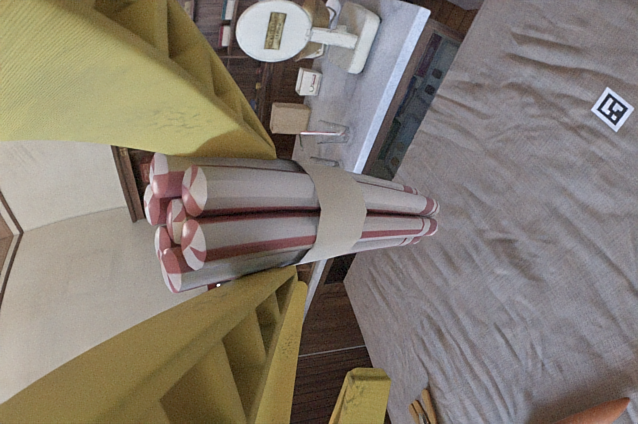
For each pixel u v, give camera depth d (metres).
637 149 0.166
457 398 0.601
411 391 0.767
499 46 0.268
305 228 0.070
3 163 1.330
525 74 0.260
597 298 0.291
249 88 1.790
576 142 0.246
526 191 0.355
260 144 0.054
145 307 2.143
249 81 1.731
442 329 0.617
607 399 0.293
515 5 0.184
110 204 2.378
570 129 0.245
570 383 0.350
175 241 0.060
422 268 0.642
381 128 0.705
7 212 1.762
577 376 0.338
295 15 0.420
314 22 0.476
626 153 0.184
